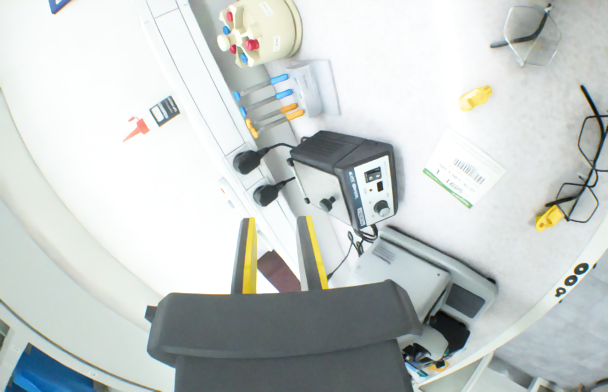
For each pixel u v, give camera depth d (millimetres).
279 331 66
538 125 129
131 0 169
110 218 308
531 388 1238
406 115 250
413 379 1922
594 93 64
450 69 169
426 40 166
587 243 121
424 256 363
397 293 82
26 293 67
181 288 449
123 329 143
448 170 243
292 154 362
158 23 210
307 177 364
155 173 348
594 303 577
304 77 302
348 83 285
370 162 283
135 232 349
